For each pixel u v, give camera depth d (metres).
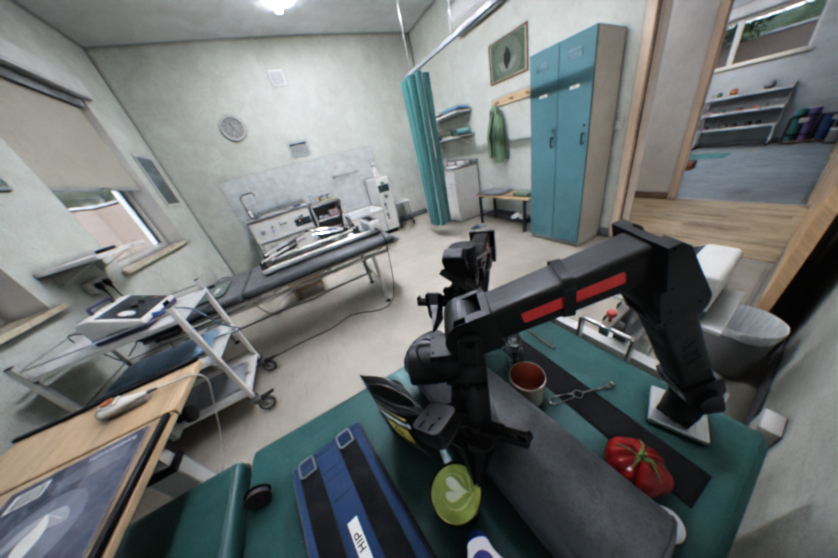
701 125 5.591
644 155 3.085
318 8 2.656
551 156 2.212
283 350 1.934
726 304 0.741
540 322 0.274
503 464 0.336
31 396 0.901
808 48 3.960
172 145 2.840
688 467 0.360
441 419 0.275
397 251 3.396
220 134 3.041
